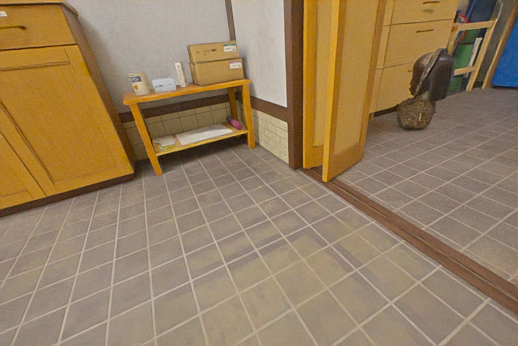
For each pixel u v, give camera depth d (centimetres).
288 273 68.9
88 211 107.4
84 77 98.3
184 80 130.5
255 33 118.6
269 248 77.9
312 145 114.9
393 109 193.9
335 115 93.1
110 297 67.6
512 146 123.6
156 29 129.3
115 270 75.9
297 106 106.4
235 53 128.9
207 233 87.1
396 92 178.8
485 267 64.7
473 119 163.2
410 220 83.2
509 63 214.0
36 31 86.3
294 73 98.4
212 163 140.0
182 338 56.0
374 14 87.8
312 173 117.7
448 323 53.5
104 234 92.2
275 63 110.3
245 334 55.4
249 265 72.7
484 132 142.3
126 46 126.4
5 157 97.4
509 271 63.0
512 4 222.3
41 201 114.5
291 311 59.3
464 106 189.7
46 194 110.0
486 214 82.4
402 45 160.5
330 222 86.1
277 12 96.9
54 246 88.9
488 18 218.0
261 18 109.3
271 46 108.9
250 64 134.7
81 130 106.2
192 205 103.8
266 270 70.4
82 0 111.4
